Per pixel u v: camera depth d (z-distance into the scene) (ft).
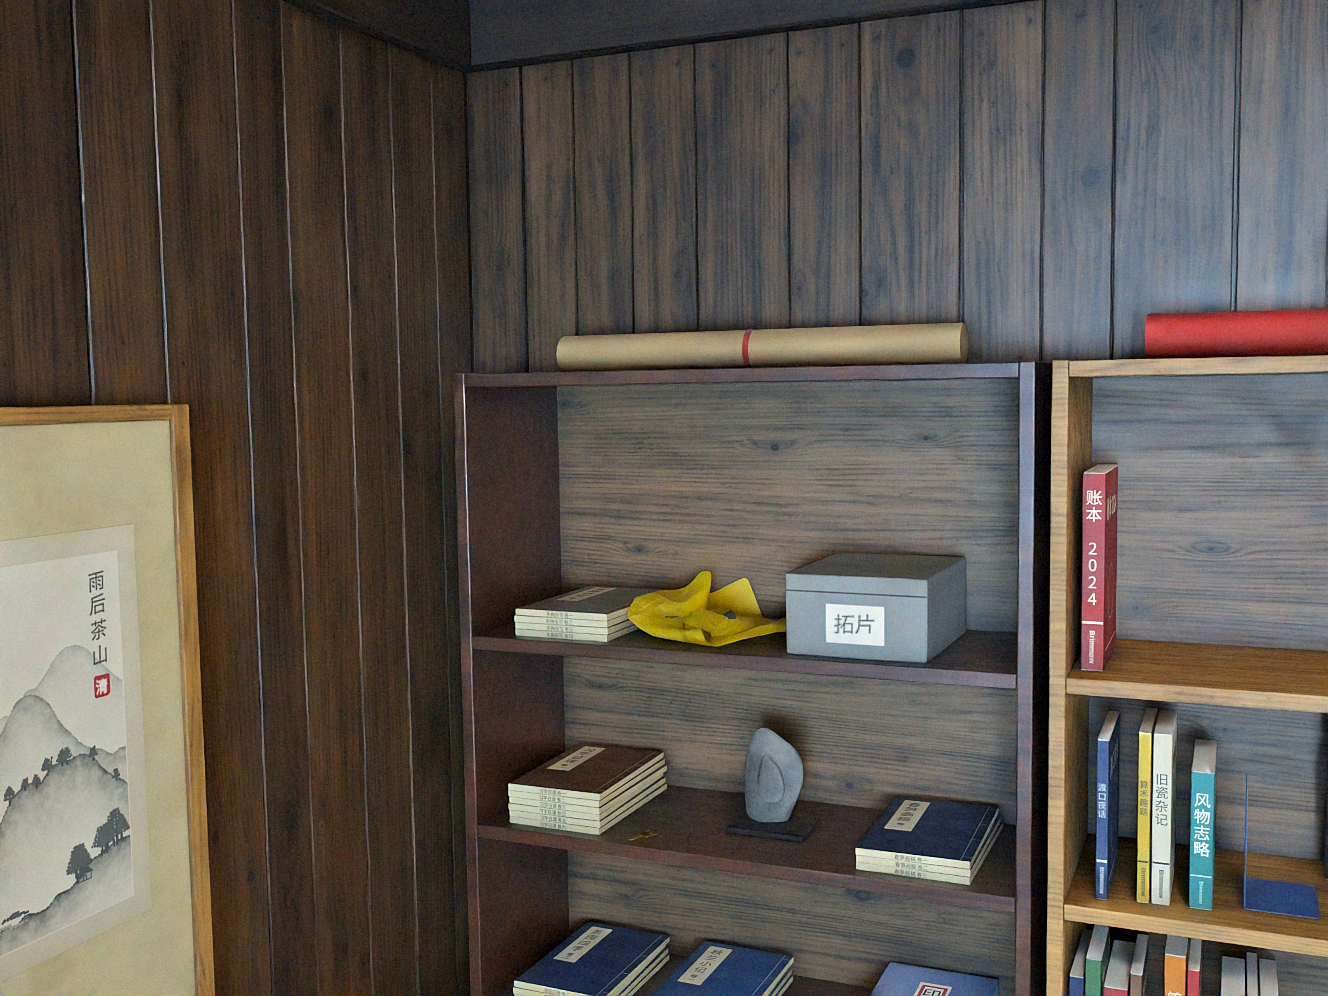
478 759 6.995
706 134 7.375
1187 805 6.510
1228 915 5.646
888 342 6.391
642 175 7.548
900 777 7.084
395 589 7.408
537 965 7.260
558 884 7.855
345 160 6.923
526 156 7.842
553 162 7.774
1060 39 6.589
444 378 7.825
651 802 7.315
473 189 8.003
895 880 6.104
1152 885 5.778
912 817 6.663
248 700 6.315
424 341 7.619
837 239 7.126
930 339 6.311
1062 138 6.623
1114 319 6.598
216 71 6.040
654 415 7.490
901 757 7.073
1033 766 5.825
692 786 7.584
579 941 7.568
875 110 6.987
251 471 6.311
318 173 6.726
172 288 5.816
